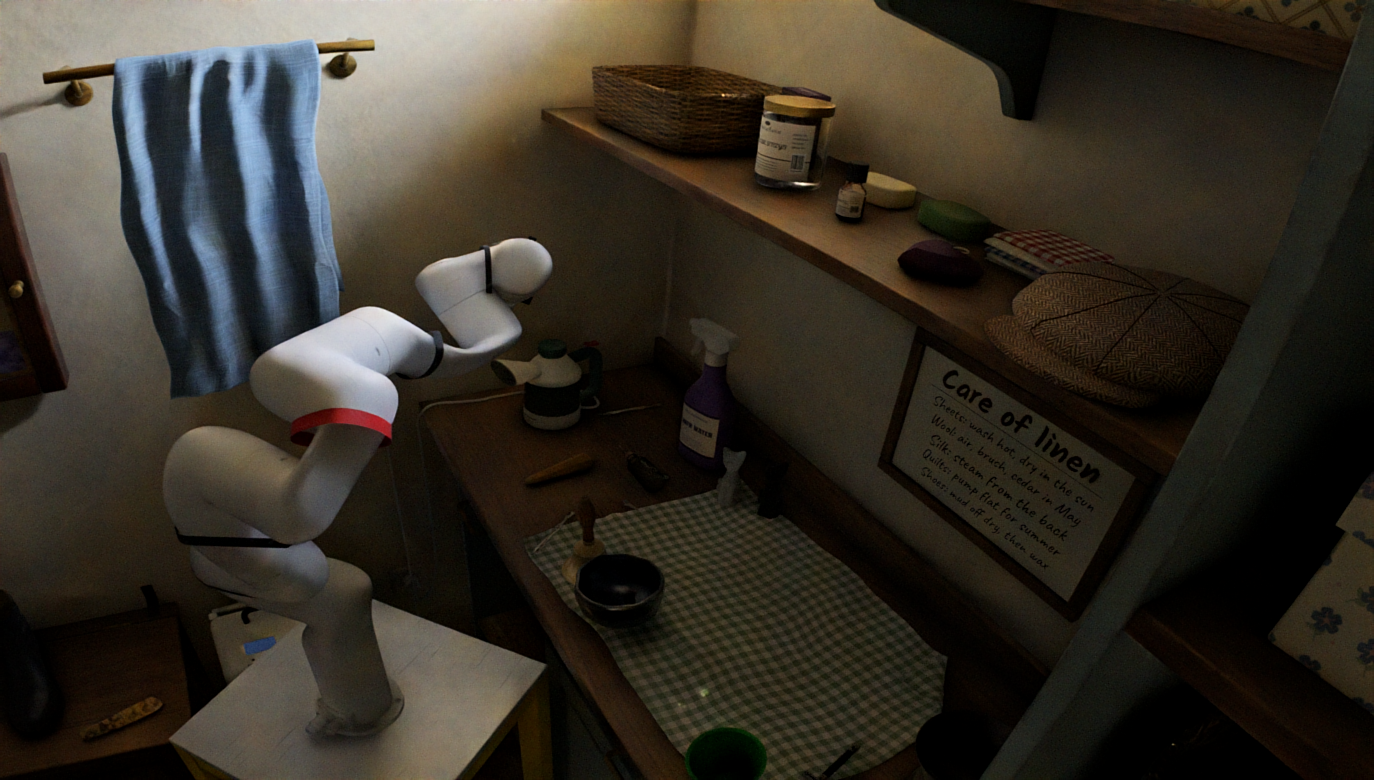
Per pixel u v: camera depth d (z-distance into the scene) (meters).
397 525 1.843
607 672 1.102
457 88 1.345
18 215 1.095
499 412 1.646
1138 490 0.889
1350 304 0.332
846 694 1.092
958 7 0.773
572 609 1.198
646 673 1.104
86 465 1.419
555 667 1.350
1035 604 1.087
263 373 0.762
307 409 0.748
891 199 1.000
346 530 1.787
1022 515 1.064
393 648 1.268
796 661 1.135
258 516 0.725
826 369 1.382
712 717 1.045
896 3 0.742
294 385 0.751
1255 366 0.332
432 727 1.145
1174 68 0.735
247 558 0.801
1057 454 0.992
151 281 1.077
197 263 1.091
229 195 1.067
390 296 1.521
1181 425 0.592
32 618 1.534
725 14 1.366
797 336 1.431
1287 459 0.406
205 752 1.055
